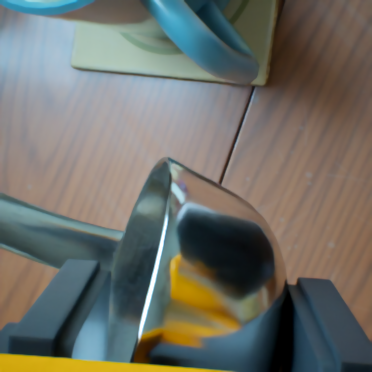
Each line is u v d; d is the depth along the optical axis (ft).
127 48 1.062
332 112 0.960
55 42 1.129
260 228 0.364
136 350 0.304
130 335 0.483
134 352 0.304
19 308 1.154
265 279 0.342
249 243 0.348
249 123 1.005
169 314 0.311
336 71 0.958
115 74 1.088
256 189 1.001
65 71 1.122
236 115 1.012
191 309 0.315
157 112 1.060
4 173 1.166
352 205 0.949
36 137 1.143
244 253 0.342
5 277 1.165
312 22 0.971
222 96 1.021
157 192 0.450
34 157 1.144
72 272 0.363
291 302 0.362
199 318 0.316
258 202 1.000
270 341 0.335
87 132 1.106
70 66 1.119
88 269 0.371
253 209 0.381
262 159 0.997
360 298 0.945
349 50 0.951
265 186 0.996
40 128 1.140
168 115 1.053
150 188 0.449
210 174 1.027
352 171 0.949
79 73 1.112
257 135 1.000
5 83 1.166
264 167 0.996
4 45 1.167
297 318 0.339
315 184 0.969
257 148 1.000
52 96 1.131
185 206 0.341
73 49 1.099
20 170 1.154
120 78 1.084
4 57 1.167
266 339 0.333
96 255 0.491
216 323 0.319
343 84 0.954
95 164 1.101
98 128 1.099
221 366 0.318
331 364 0.278
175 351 0.310
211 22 0.908
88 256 0.491
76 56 1.096
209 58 0.742
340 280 0.955
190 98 1.040
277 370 0.345
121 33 1.066
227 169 1.018
